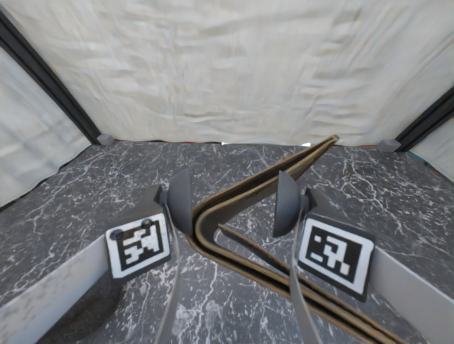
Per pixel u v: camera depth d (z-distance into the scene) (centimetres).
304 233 6.2
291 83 52.0
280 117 60.6
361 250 5.2
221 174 56.7
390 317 31.2
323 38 43.8
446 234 41.7
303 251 6.2
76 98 61.7
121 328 30.2
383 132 63.2
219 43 45.8
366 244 5.1
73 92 60.2
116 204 48.4
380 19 42.3
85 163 62.0
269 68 49.9
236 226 42.6
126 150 67.7
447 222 43.8
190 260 37.0
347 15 41.5
